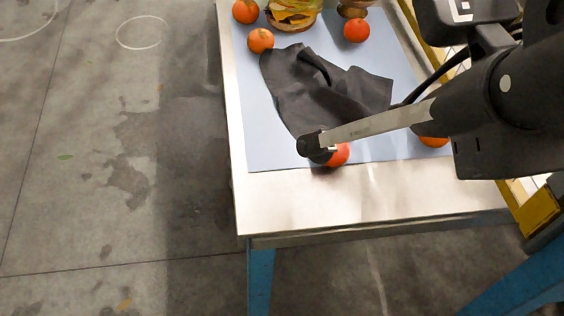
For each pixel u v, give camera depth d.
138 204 1.435
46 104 1.693
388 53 0.847
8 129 1.605
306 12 0.840
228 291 1.268
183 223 1.400
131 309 1.222
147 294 1.251
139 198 1.450
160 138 1.616
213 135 1.638
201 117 1.693
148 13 2.099
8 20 2.009
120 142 1.594
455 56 0.304
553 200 0.515
